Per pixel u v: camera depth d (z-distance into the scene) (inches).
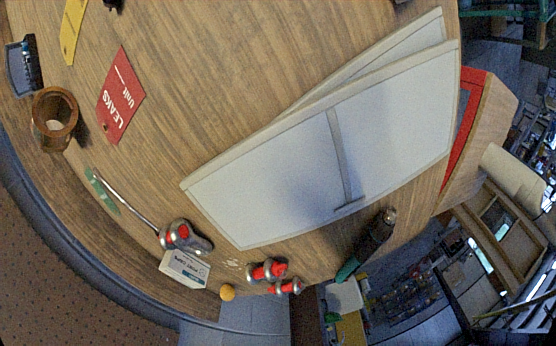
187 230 7.28
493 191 28.38
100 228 7.76
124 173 6.21
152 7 2.76
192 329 12.28
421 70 2.92
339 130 4.08
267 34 3.58
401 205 7.33
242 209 5.80
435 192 6.99
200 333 12.80
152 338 7.40
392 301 211.16
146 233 9.56
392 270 127.21
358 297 46.38
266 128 4.20
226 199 5.56
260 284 13.39
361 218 7.65
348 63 3.68
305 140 4.31
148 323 8.02
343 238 8.68
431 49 2.51
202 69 4.01
